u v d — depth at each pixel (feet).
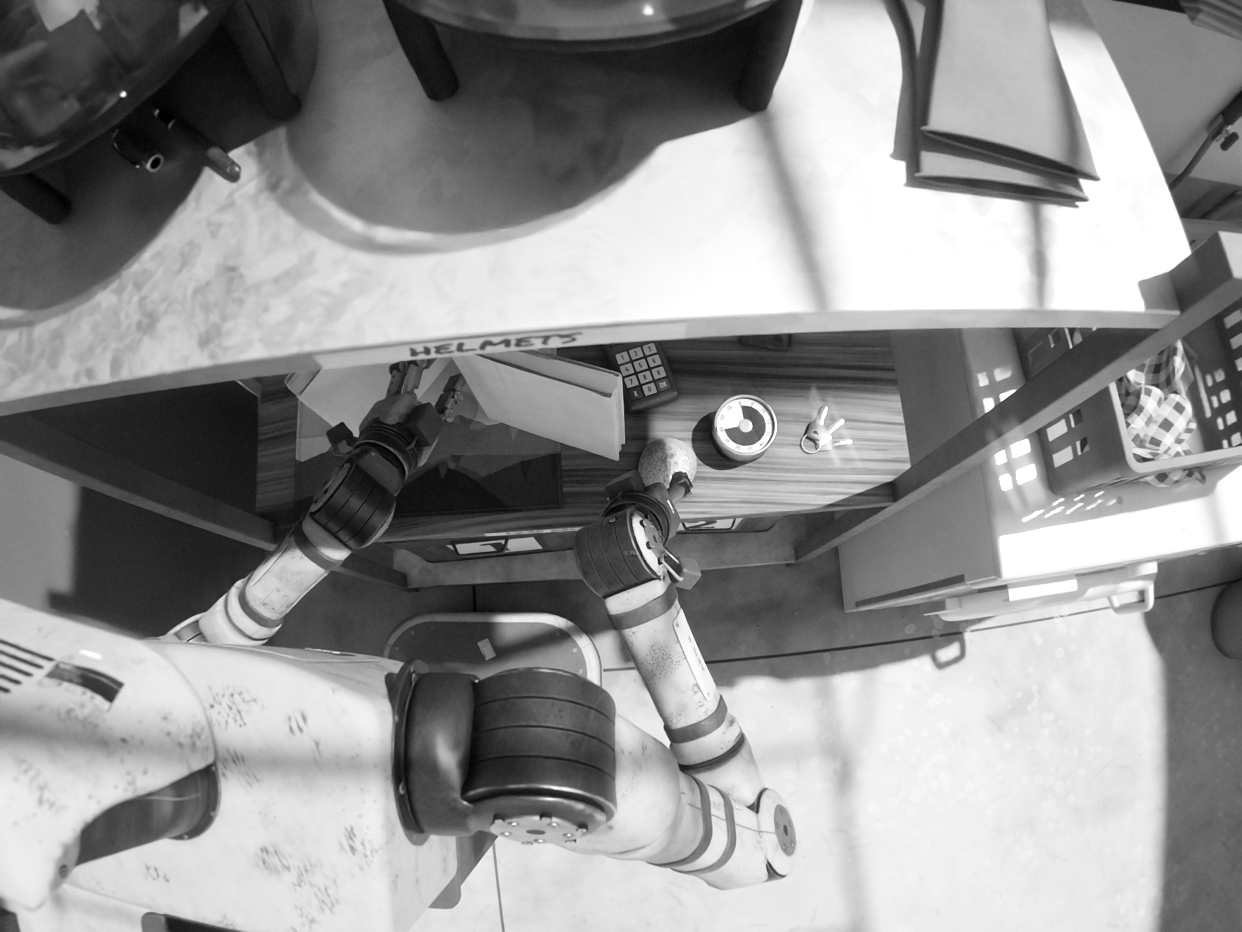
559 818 1.461
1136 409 3.013
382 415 2.583
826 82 1.452
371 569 4.768
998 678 5.747
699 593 5.912
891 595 4.691
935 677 5.758
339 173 1.403
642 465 3.348
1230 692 5.653
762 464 3.433
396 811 1.421
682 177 1.394
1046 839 5.429
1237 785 5.443
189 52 1.031
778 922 5.335
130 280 1.360
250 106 1.451
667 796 1.689
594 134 1.416
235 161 1.388
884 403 3.496
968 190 1.398
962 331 3.409
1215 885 5.219
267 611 2.526
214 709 1.358
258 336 1.327
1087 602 5.872
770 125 1.423
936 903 5.338
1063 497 3.233
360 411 3.070
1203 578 5.899
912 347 4.060
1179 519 3.208
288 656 1.520
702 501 3.397
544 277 1.348
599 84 1.445
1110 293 1.354
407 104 1.439
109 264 1.370
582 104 1.433
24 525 2.962
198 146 1.390
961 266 1.359
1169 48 2.483
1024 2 1.363
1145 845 5.368
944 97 1.339
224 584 5.121
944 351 3.631
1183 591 5.877
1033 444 3.287
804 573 5.944
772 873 2.197
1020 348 3.343
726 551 5.620
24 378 1.316
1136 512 3.216
